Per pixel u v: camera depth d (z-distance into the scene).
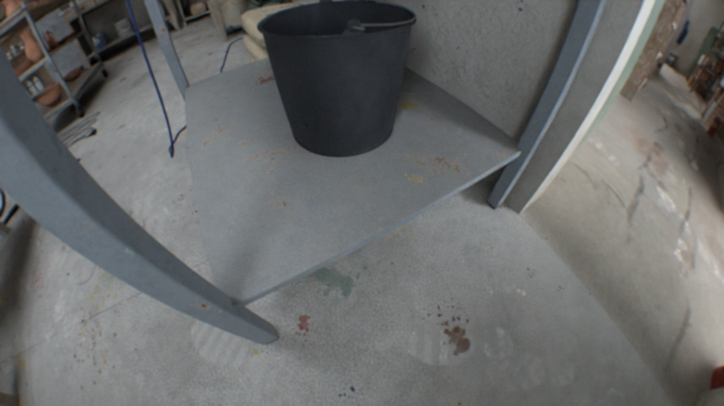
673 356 0.389
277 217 0.455
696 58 2.764
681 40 3.138
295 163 0.539
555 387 0.431
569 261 0.637
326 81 0.393
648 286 0.552
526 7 0.431
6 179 0.067
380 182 0.507
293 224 0.446
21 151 0.068
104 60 2.257
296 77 0.399
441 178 0.515
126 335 0.487
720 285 0.477
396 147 0.571
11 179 0.069
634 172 0.892
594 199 0.785
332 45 0.341
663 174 0.898
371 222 0.450
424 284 0.618
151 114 1.147
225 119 0.652
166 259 0.218
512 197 0.742
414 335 0.541
